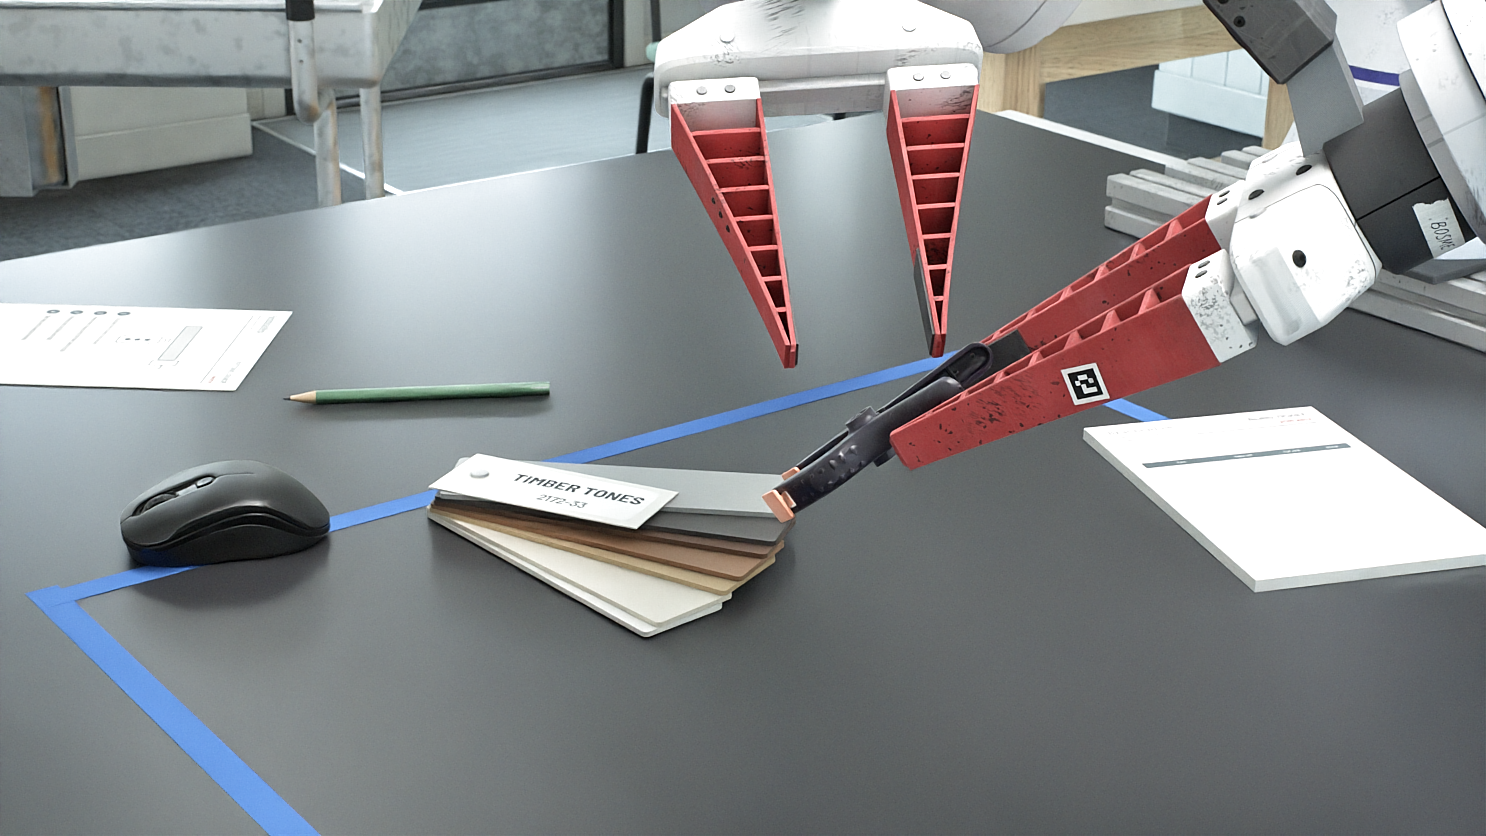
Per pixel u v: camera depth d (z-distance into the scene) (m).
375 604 1.080
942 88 0.896
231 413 1.312
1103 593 1.103
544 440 1.280
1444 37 0.688
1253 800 0.923
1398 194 0.705
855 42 0.900
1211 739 0.970
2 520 1.166
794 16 0.907
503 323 1.471
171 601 1.080
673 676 1.016
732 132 0.880
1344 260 0.698
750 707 0.990
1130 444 1.269
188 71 2.360
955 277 1.578
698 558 1.104
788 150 1.902
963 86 0.897
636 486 1.162
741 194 0.866
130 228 4.254
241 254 1.603
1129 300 0.737
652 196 1.762
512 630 1.056
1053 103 5.329
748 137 0.883
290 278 1.553
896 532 1.168
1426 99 0.683
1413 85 0.707
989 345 0.817
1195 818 0.909
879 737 0.967
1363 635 1.065
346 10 2.341
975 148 1.918
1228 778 0.939
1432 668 1.035
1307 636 1.063
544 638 1.049
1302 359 1.428
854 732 0.970
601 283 1.553
